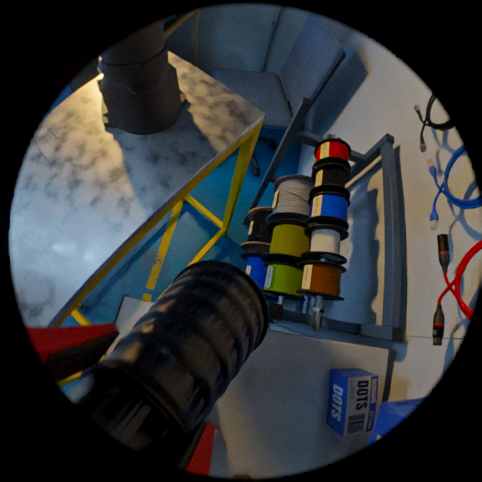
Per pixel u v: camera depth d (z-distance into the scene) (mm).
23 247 292
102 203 341
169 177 378
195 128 419
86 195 339
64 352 52
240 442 312
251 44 1347
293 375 360
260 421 328
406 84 553
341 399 323
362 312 563
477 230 300
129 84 294
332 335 666
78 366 64
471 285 292
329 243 479
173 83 362
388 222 482
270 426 328
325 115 1279
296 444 325
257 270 995
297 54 998
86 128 373
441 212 394
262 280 974
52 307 282
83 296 327
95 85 406
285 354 368
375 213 617
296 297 665
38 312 274
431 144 445
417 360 358
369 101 778
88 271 308
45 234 307
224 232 1230
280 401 344
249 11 1107
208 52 1456
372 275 565
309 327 828
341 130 995
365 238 637
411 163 507
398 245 454
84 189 341
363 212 679
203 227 1335
